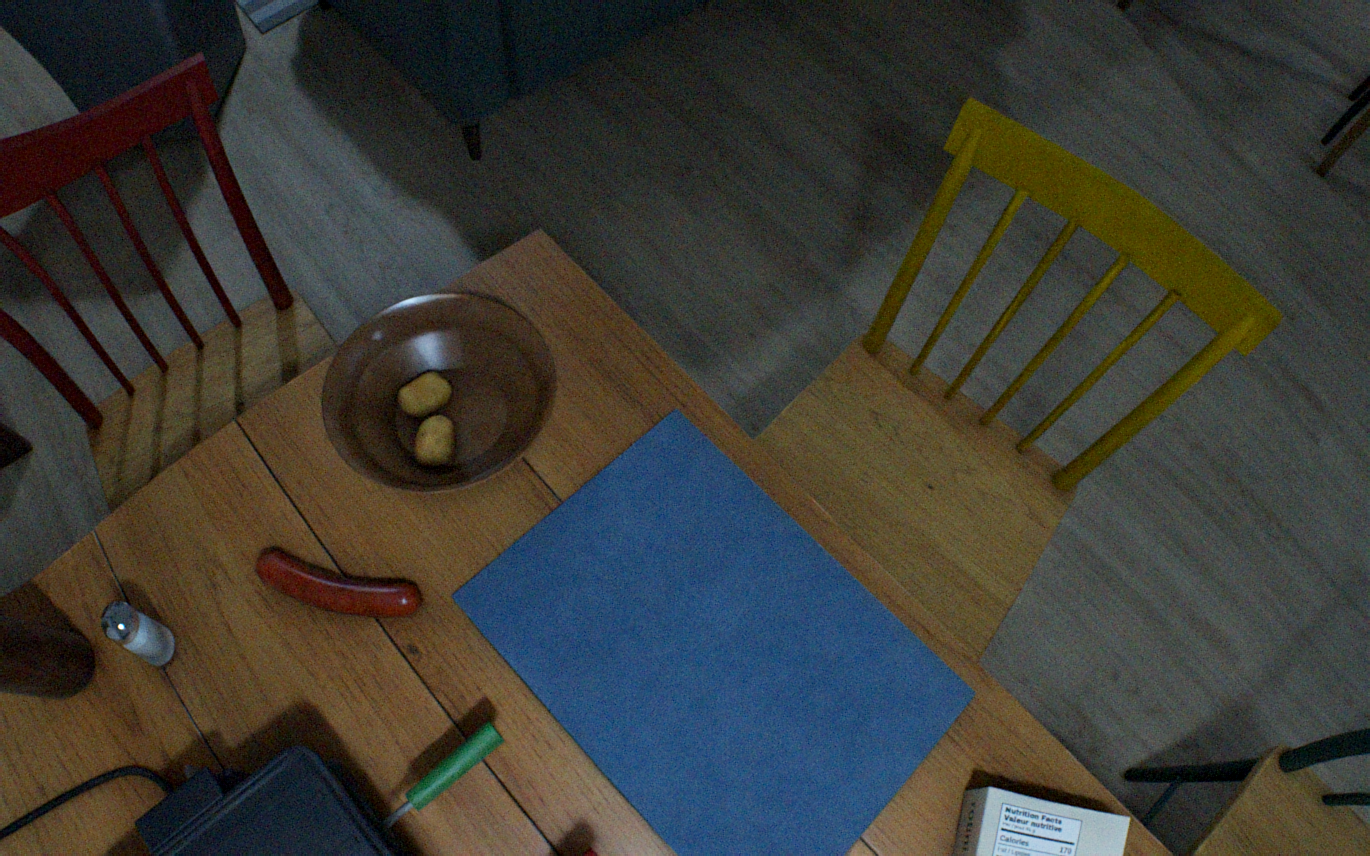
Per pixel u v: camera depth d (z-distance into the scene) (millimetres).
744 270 1803
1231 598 1542
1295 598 1552
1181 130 2195
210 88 843
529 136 1926
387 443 710
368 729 615
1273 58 2497
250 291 1653
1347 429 1773
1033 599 1507
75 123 753
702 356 1686
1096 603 1515
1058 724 1401
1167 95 2264
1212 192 2088
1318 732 1415
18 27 1492
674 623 674
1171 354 1810
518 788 608
